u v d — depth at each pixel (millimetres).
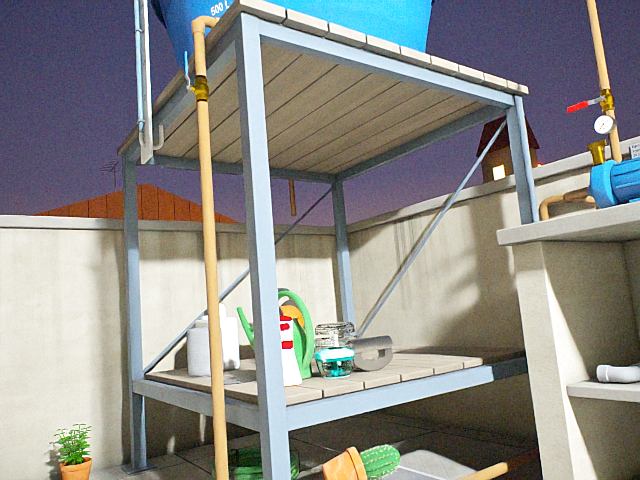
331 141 2387
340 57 1492
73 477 1895
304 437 2409
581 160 1870
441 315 2447
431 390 1483
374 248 2855
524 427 2077
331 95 1867
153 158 2349
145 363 2317
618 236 1554
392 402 1390
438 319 2462
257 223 1230
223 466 1278
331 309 2968
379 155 2650
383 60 1591
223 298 2588
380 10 1766
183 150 2332
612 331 1629
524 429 2077
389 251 2753
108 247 2305
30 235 2132
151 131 1808
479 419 2260
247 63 1287
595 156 1510
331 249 3039
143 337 2330
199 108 1407
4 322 2030
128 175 2265
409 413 2617
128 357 2180
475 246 2287
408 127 2277
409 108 2055
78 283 2209
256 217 1231
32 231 2139
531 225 1454
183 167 2429
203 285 2538
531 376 1492
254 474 1706
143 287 2366
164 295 2417
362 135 2332
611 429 1531
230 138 2227
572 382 1450
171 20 1983
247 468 1723
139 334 2183
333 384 1395
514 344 2119
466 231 2329
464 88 1815
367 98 1922
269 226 1248
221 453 1281
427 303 2522
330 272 3007
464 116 2198
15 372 2024
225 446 1291
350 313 2862
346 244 2925
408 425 2480
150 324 2358
